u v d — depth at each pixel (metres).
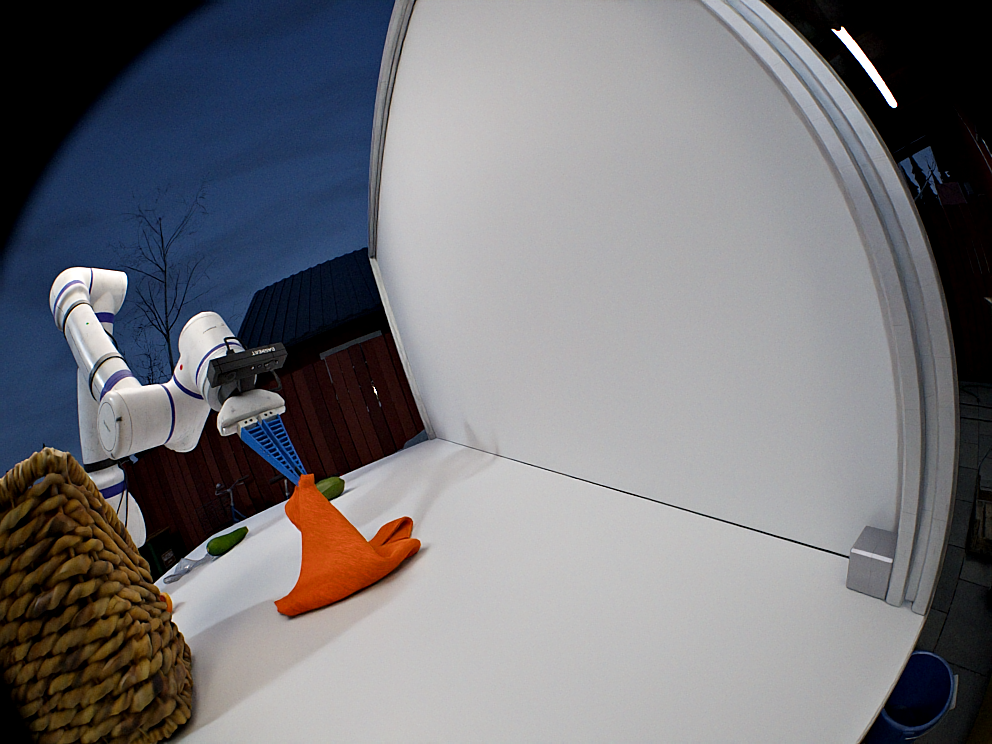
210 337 0.414
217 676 0.240
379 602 0.331
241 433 0.410
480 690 0.189
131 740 0.102
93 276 0.321
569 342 0.383
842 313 0.126
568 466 0.511
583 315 0.340
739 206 0.149
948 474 0.077
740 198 0.145
